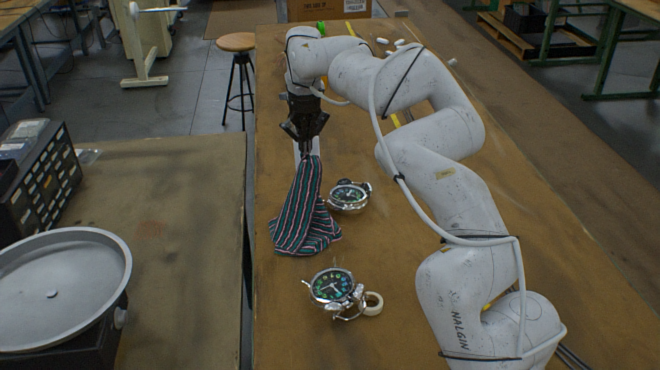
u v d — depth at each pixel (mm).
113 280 1018
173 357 1049
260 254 1305
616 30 3653
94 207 1490
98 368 974
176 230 1393
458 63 4661
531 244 1310
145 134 3681
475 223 666
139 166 1673
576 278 1205
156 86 4402
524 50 4625
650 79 4302
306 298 1177
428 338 1074
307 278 1230
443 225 693
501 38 5161
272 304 1164
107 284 1008
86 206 1495
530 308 674
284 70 2333
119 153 1747
